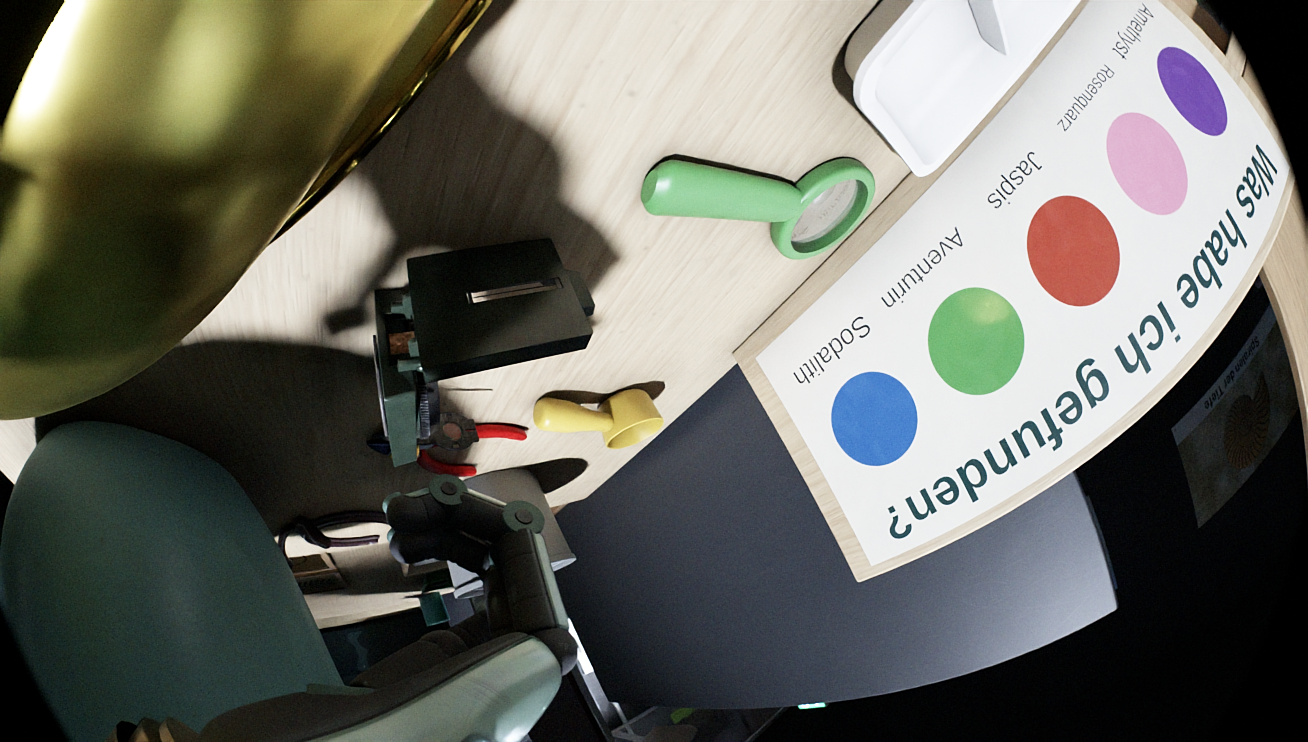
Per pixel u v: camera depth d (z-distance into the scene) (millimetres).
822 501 312
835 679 350
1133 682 721
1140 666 743
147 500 91
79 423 72
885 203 256
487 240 162
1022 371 192
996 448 207
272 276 119
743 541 452
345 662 2313
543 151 138
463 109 110
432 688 58
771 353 345
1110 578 152
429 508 108
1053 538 202
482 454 339
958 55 146
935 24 125
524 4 88
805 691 378
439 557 119
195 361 120
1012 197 183
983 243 205
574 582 769
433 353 131
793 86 150
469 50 94
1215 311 68
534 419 294
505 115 119
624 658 658
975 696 1788
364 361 184
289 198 56
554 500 574
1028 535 221
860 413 286
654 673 593
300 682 120
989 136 186
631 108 136
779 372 340
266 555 159
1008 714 1519
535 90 115
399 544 106
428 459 288
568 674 846
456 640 100
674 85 133
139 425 114
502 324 145
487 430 291
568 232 179
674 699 558
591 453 457
